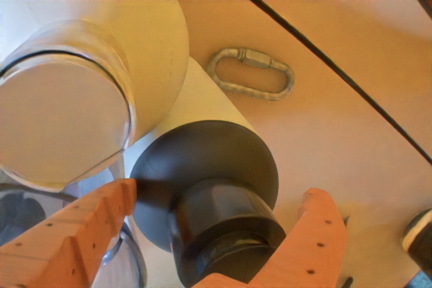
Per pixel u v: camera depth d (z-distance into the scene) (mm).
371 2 233
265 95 237
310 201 95
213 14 212
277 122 258
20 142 56
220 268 87
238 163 114
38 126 56
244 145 117
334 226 83
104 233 97
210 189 105
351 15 234
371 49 250
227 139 115
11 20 77
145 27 87
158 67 93
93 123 59
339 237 80
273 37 228
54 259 72
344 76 262
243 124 127
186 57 103
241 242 93
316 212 90
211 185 106
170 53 95
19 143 56
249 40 225
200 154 112
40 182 63
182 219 101
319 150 279
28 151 58
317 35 235
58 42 53
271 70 238
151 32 88
